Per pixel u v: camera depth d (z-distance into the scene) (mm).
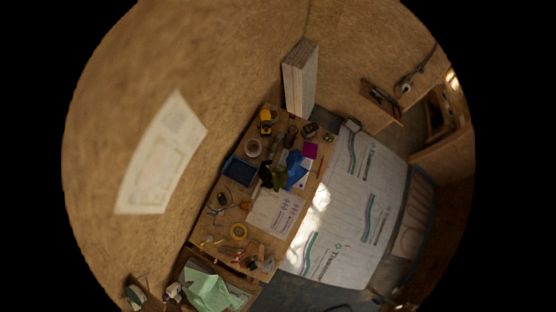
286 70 1127
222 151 929
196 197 846
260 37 604
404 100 1135
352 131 1892
